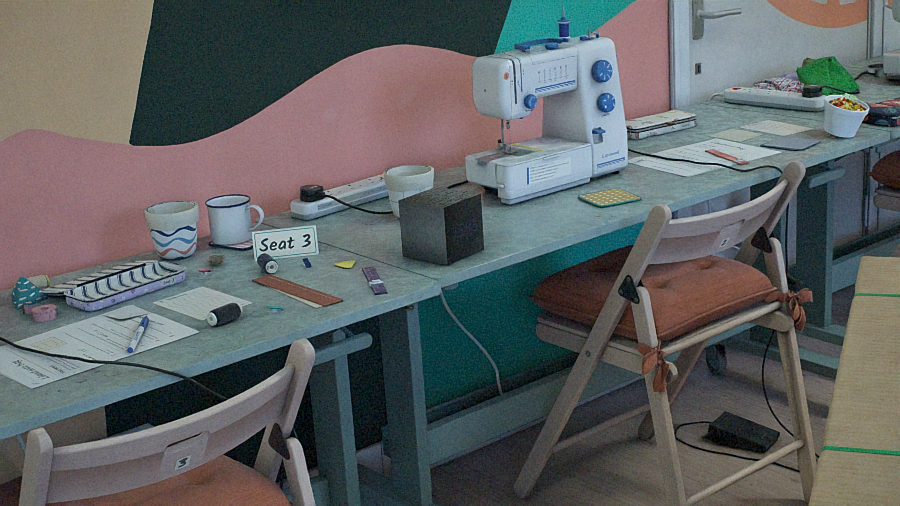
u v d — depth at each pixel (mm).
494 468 3326
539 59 2829
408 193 2725
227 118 2802
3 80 2483
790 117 3444
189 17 2702
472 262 2472
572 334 2921
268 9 2815
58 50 2540
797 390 2996
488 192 2930
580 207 2773
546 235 2603
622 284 2729
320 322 2221
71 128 2587
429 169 2773
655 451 3359
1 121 2496
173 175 2747
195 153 2770
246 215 2658
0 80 2480
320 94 2938
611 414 3582
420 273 2431
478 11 3178
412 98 3102
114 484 1907
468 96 3208
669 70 3643
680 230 2672
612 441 3428
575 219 2693
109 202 2667
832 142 3166
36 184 2563
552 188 2881
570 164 2890
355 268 2482
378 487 2985
